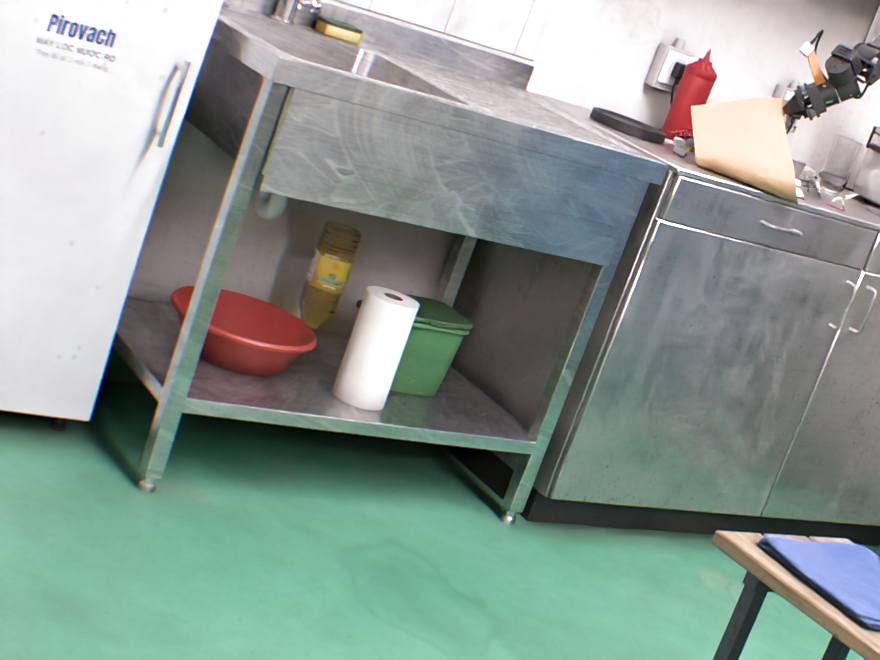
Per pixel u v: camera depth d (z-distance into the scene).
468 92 3.282
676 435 3.652
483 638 2.862
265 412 2.977
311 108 2.783
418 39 3.504
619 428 3.532
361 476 3.404
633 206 3.357
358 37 3.337
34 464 2.778
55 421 2.972
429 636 2.782
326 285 3.404
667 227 3.398
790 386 3.830
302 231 3.521
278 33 3.191
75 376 2.907
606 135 3.444
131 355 2.975
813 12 4.230
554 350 3.546
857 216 3.811
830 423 3.975
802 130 4.369
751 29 4.119
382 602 2.840
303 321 3.300
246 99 2.856
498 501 3.591
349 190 2.896
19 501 2.612
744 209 3.516
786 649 3.380
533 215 3.183
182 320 3.084
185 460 3.094
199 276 2.814
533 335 3.607
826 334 3.840
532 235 3.200
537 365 3.580
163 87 2.810
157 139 2.841
